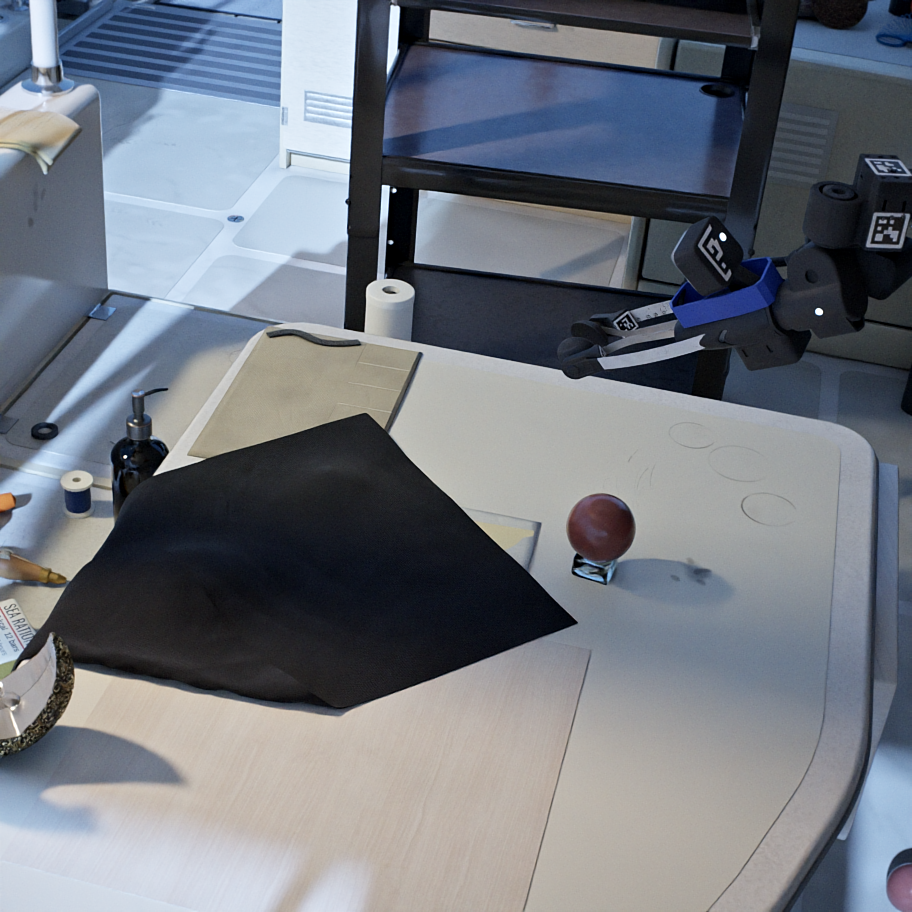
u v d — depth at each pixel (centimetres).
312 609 154.6
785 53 239.1
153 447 197.8
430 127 269.9
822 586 164.6
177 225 378.8
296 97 396.8
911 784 243.0
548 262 378.6
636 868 130.9
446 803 135.1
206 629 150.2
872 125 322.1
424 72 291.2
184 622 150.5
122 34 481.7
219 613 151.6
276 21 503.3
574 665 151.1
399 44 299.7
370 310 213.9
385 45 245.7
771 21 236.7
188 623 150.4
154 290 351.7
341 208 393.7
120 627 149.5
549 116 278.4
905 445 324.3
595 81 294.6
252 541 162.6
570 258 381.3
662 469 180.2
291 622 152.7
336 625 152.9
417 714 143.8
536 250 383.3
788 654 155.1
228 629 150.6
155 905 123.6
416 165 256.6
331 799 134.4
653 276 351.8
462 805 135.1
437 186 258.3
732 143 275.3
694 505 174.8
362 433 180.2
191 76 457.4
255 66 467.9
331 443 178.0
